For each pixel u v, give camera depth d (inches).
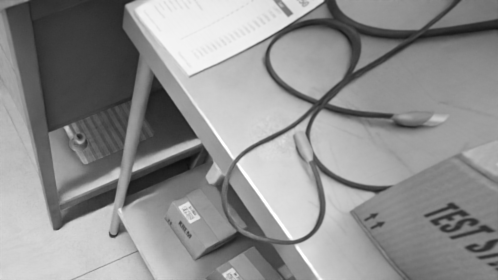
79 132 44.86
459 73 17.55
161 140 45.95
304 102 17.69
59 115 31.84
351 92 17.72
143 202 41.58
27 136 46.67
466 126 16.76
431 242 13.56
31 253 49.44
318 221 15.46
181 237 39.07
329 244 15.32
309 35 18.89
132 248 49.30
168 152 45.36
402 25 18.55
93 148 45.75
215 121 17.49
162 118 47.04
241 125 17.38
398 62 18.00
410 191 13.54
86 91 30.63
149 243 39.92
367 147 16.76
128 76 31.16
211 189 37.54
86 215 51.12
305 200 16.01
